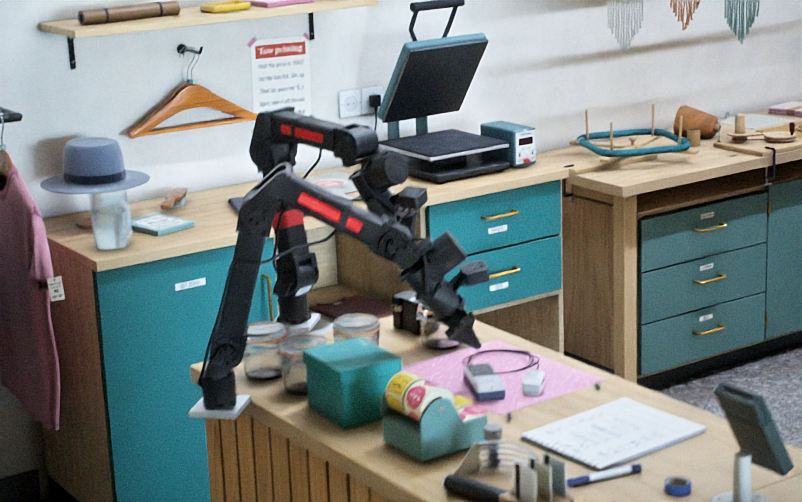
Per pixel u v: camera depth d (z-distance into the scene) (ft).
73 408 14.515
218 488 10.229
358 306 16.060
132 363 13.853
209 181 15.909
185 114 15.609
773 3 19.966
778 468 7.718
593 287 17.865
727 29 19.604
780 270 18.400
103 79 15.048
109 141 14.481
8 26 14.429
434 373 9.806
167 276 13.876
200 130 15.737
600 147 18.412
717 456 8.405
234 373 9.274
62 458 15.012
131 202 15.467
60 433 14.934
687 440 8.629
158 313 13.899
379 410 9.058
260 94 16.037
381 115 16.251
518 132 16.154
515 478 7.679
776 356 18.750
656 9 18.871
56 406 13.721
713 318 17.924
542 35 17.966
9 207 13.658
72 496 15.063
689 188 18.006
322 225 14.627
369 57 16.699
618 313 17.219
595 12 18.343
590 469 8.296
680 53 19.237
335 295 16.570
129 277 13.669
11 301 14.181
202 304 14.132
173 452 14.270
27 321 13.930
